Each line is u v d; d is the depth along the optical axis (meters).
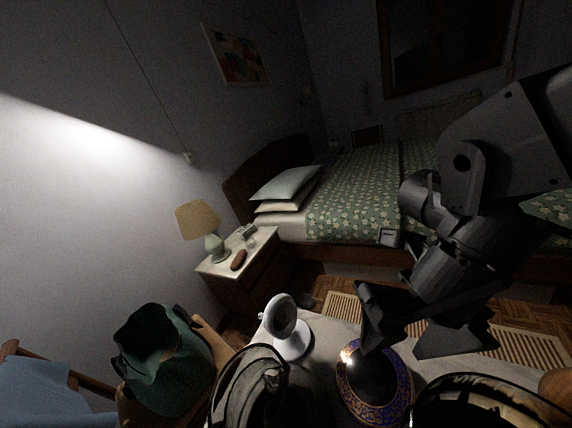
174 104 1.157
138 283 0.964
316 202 1.363
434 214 0.188
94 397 0.813
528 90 0.094
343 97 3.061
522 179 0.107
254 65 1.807
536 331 0.886
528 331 0.892
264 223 1.514
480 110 0.115
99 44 0.876
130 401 0.717
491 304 1.032
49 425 0.420
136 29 1.004
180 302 1.136
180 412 0.605
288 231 1.444
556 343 0.830
